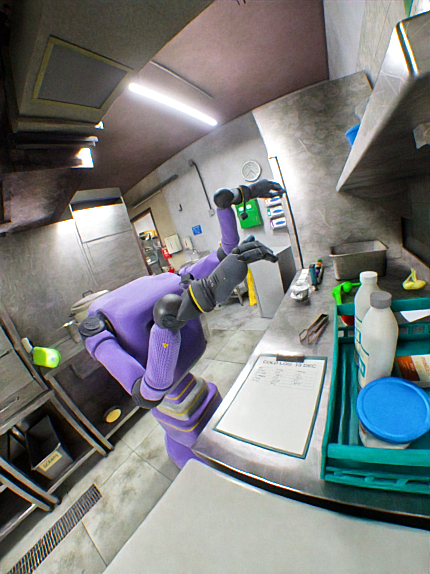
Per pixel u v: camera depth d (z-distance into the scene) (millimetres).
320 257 1274
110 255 2116
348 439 276
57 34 293
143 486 882
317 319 687
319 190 1095
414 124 95
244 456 328
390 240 986
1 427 615
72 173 1274
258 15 734
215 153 2707
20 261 1258
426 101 61
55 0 203
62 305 1583
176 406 894
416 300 377
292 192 1185
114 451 1165
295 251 1348
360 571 100
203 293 334
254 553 155
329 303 804
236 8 668
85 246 1855
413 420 182
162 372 391
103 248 2041
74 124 755
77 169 1231
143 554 164
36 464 778
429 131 91
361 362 319
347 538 139
